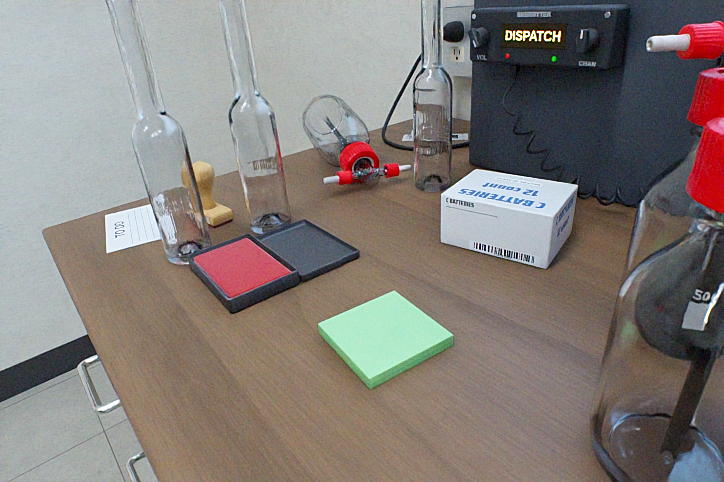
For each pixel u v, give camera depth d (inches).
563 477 9.93
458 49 33.47
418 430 11.32
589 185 22.27
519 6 21.78
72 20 46.83
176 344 14.92
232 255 18.79
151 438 11.67
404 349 13.35
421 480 10.15
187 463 10.95
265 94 61.45
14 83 45.48
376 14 40.89
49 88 47.49
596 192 20.08
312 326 15.24
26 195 49.25
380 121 45.58
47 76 47.04
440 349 13.66
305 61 51.76
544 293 15.87
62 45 46.99
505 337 14.06
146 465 45.14
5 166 47.22
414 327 14.19
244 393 12.83
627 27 18.58
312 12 47.71
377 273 17.81
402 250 19.24
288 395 12.65
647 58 18.43
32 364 55.01
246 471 10.66
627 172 20.66
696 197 7.12
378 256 18.95
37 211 50.40
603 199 22.13
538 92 22.61
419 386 12.59
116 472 44.63
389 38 40.72
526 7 20.29
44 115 47.98
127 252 20.95
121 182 55.06
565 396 11.88
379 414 11.85
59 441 48.39
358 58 44.79
